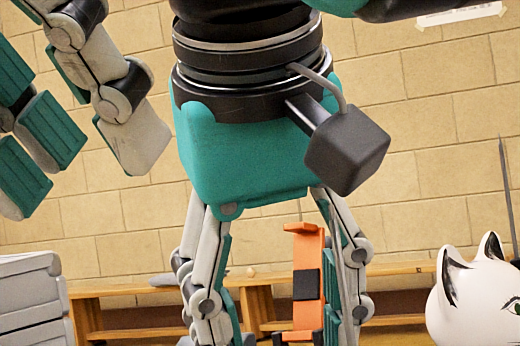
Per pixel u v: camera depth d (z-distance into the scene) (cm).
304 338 110.9
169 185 747.2
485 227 641.5
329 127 56.8
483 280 84.5
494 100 631.9
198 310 64.4
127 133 49.5
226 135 60.9
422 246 661.7
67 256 796.3
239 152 61.4
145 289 716.6
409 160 660.7
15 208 52.8
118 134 49.6
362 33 667.9
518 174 629.0
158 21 739.3
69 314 751.9
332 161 56.9
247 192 62.3
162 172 749.0
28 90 54.7
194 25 59.9
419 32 650.2
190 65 60.5
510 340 83.7
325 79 57.6
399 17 28.1
